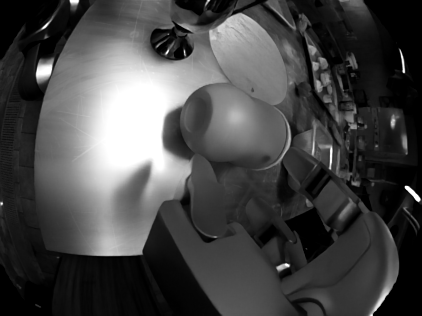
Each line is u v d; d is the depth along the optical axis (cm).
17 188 44.0
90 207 11.7
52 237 9.1
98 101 11.4
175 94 15.4
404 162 93.5
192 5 7.2
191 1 6.9
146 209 14.8
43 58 12.3
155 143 14.8
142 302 49.0
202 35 16.2
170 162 15.8
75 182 10.9
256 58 21.8
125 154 13.4
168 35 12.3
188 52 14.8
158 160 15.1
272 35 24.7
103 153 12.2
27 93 13.1
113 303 42.1
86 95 10.7
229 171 20.1
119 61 11.8
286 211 30.3
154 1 12.0
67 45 8.2
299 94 29.4
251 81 21.0
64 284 36.9
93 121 11.4
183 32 11.6
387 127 103.7
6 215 33.6
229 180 20.2
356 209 5.4
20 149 45.4
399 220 85.3
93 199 11.9
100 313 32.7
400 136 80.4
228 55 18.7
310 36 42.2
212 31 16.5
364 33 78.3
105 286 50.8
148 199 14.8
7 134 36.5
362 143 79.5
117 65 11.8
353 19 70.3
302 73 32.4
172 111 15.4
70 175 10.6
